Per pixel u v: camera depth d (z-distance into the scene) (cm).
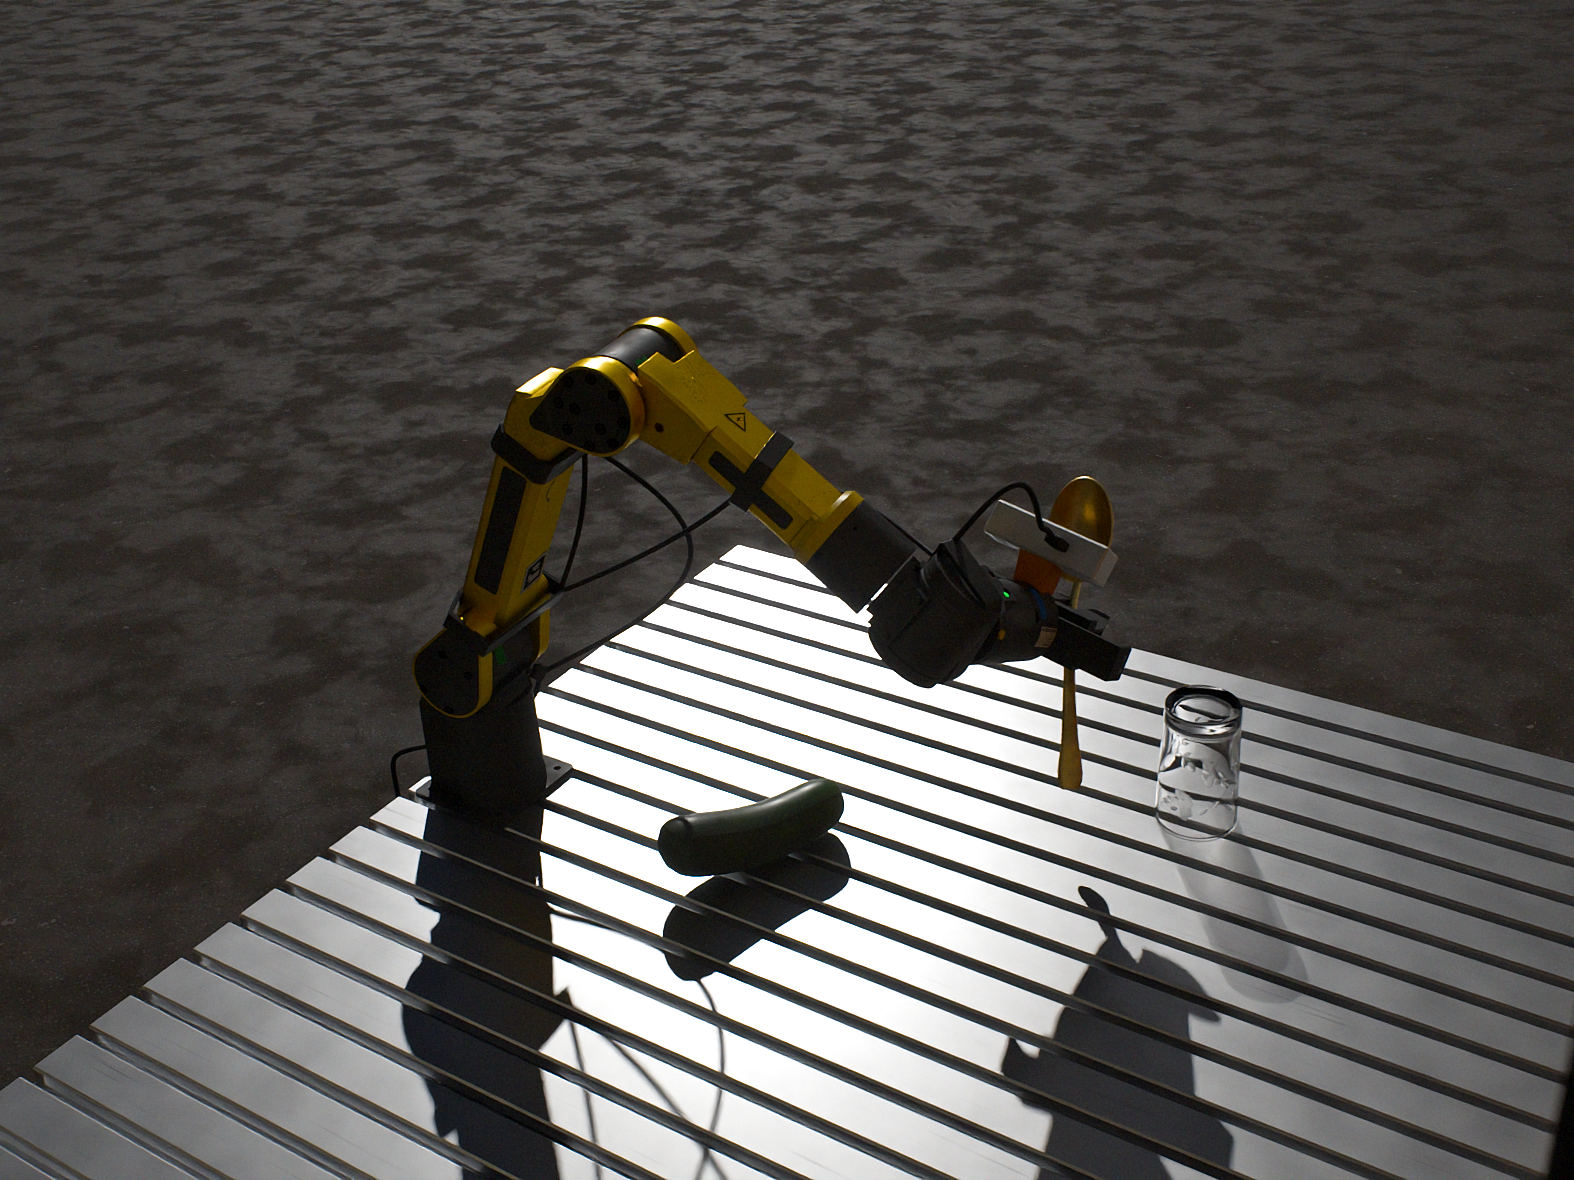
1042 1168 103.0
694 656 155.0
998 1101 107.7
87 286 541.2
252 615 355.8
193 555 380.3
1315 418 410.6
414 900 127.6
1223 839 128.7
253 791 301.9
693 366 113.5
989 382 439.7
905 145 631.2
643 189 601.2
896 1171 103.4
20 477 420.4
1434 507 369.0
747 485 111.4
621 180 612.0
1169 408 420.0
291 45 834.6
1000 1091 108.4
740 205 579.5
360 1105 111.2
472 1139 107.3
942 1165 103.6
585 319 494.2
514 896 127.3
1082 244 527.0
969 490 387.7
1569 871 123.7
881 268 518.2
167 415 449.1
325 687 330.1
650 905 125.6
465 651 127.5
